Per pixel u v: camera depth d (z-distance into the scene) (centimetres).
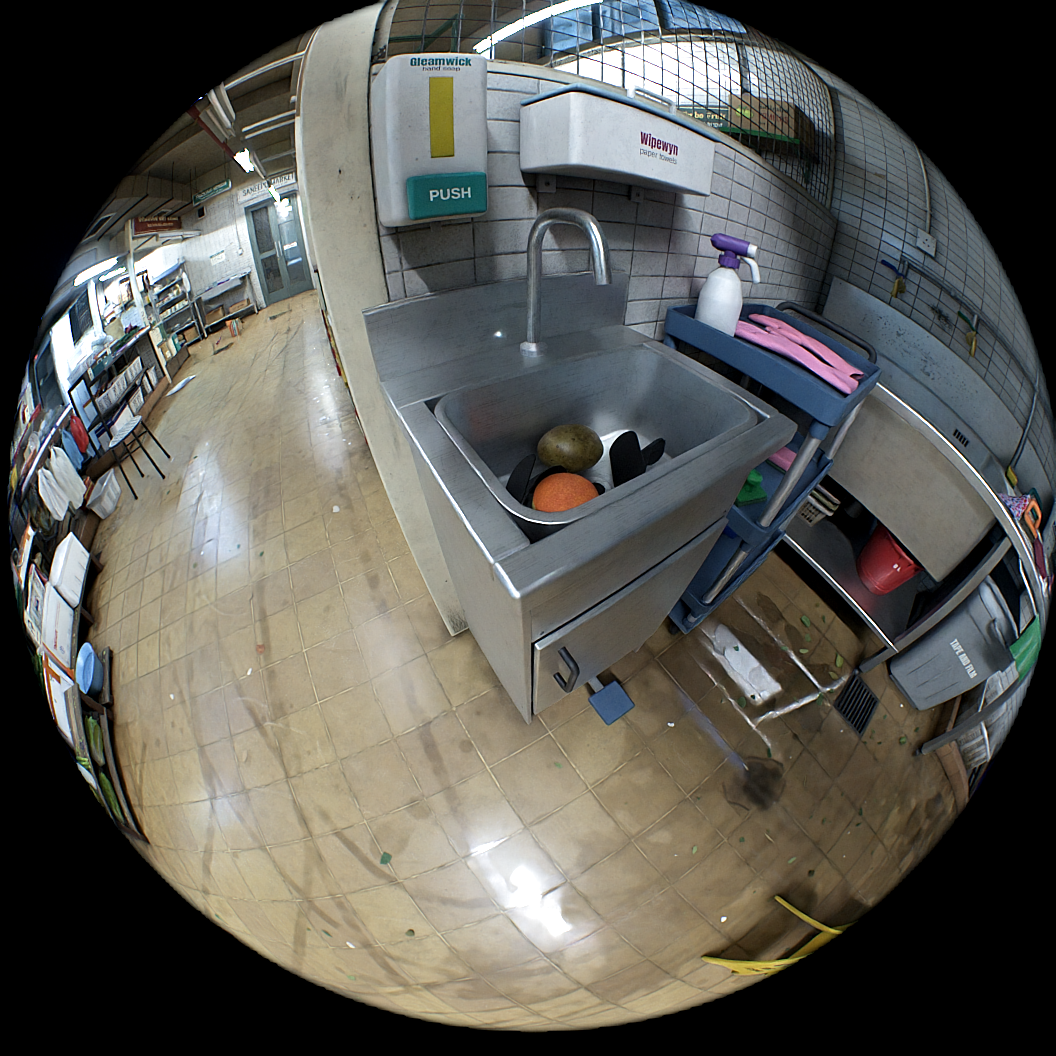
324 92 14.4
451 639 106.2
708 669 97.8
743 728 83.3
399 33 80.6
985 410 48.5
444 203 25.1
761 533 60.5
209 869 31.6
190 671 84.9
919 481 59.4
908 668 73.3
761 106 50.5
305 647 100.0
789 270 78.1
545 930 45.4
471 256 39.7
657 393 53.4
